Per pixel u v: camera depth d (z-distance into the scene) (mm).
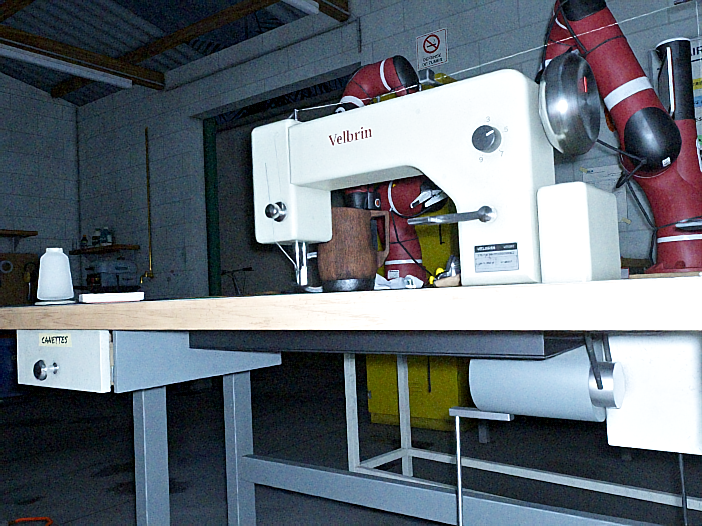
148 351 1006
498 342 731
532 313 510
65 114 6182
